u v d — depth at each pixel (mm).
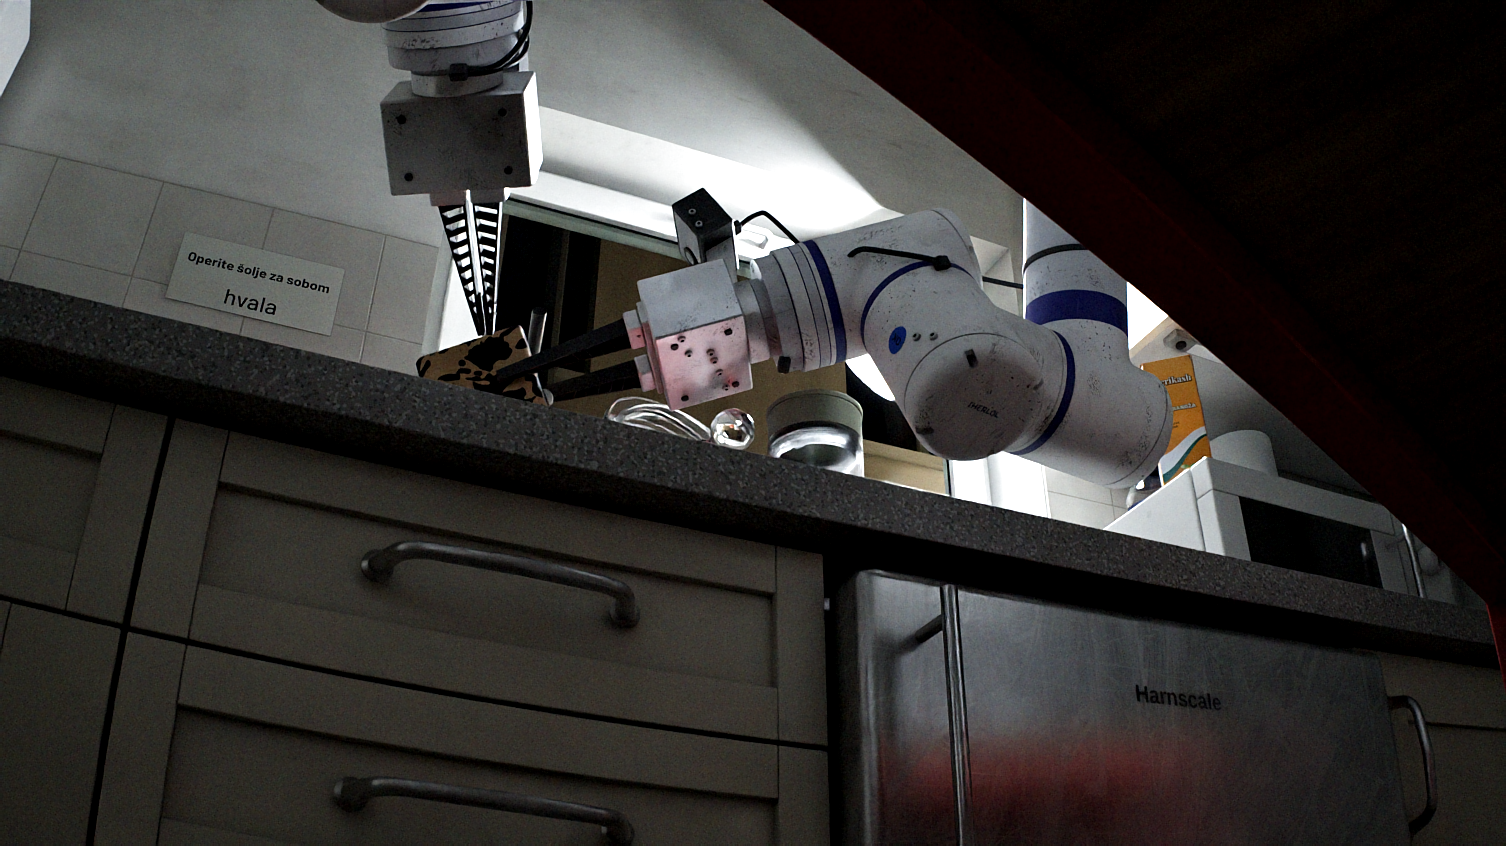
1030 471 1884
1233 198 499
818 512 861
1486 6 400
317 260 1503
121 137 1465
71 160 1410
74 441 696
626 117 1854
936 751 806
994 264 2113
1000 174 438
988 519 923
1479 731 1140
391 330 1502
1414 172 480
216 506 729
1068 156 429
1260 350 529
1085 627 912
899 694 816
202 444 735
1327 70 435
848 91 2105
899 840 762
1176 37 426
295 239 1503
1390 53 425
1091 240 468
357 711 700
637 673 790
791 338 980
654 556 837
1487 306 558
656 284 978
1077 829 821
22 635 627
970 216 2077
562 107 1810
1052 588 965
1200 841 860
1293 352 530
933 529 896
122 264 1379
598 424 821
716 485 837
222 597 696
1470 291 548
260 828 647
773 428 1034
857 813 776
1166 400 985
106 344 694
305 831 658
